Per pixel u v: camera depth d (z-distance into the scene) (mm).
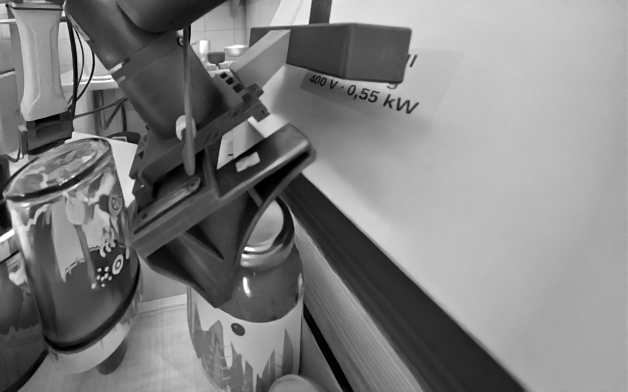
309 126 165
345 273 160
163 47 127
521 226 72
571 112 72
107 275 133
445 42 110
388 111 120
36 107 360
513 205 74
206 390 144
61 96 386
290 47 139
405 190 101
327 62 105
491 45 95
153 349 164
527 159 76
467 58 100
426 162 98
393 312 136
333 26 103
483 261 75
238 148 267
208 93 136
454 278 79
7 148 1340
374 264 164
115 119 1722
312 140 157
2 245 138
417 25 126
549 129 74
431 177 95
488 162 83
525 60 85
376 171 114
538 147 75
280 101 207
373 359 125
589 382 55
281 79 220
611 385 53
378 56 95
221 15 1765
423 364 116
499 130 84
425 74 112
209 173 111
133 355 162
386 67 95
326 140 147
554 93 76
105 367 149
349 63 94
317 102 167
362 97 137
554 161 71
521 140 78
